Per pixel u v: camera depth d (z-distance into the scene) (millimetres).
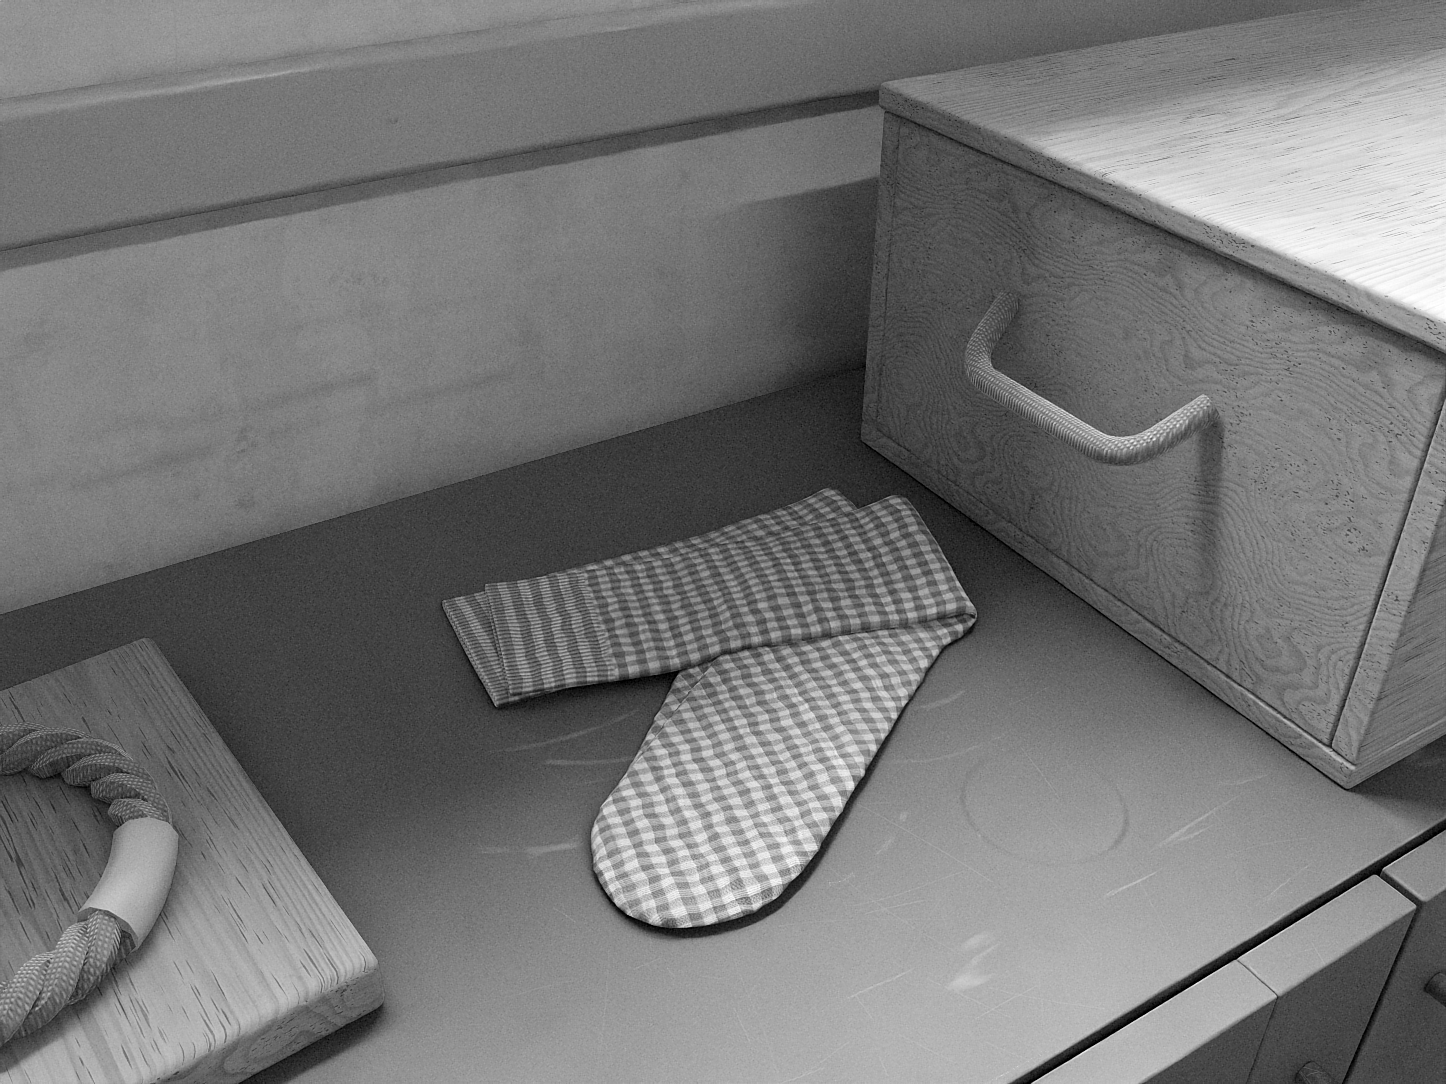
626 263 705
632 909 454
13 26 512
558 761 520
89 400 594
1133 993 434
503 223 658
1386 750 511
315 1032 412
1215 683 551
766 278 757
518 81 609
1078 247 547
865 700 539
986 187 583
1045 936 453
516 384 705
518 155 646
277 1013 401
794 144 724
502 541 641
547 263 681
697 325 748
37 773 472
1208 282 497
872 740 522
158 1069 384
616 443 716
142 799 449
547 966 442
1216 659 547
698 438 721
